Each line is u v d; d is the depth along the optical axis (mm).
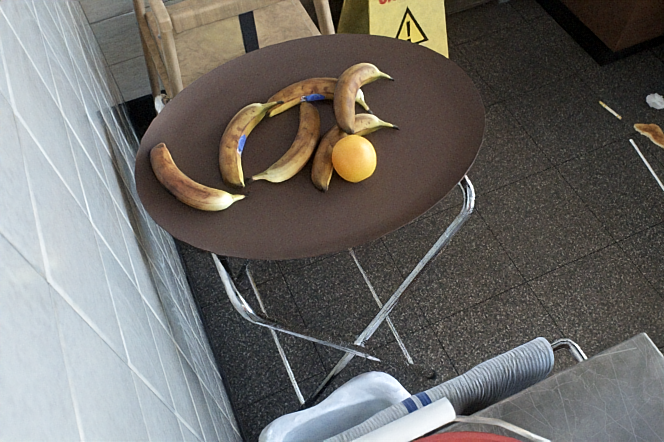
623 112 1986
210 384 1109
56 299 363
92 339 409
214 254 846
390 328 1470
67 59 872
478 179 1855
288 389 1520
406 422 393
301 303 1646
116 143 1116
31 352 289
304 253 821
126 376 467
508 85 2066
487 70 2107
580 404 596
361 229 853
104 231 622
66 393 316
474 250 1721
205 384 1020
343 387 1206
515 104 2018
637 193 1812
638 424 584
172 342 814
